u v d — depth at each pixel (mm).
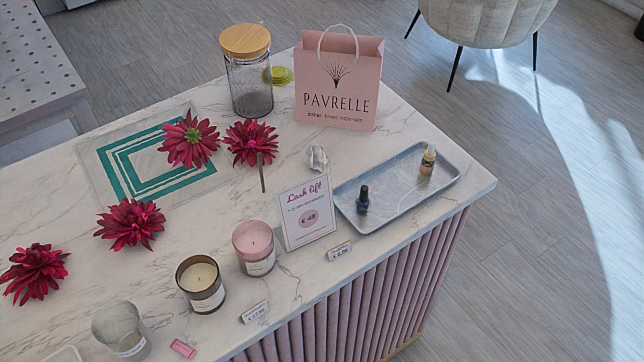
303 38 1077
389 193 1030
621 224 2067
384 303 1226
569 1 3167
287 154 1100
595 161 2292
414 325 1590
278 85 1244
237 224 982
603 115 2489
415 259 1169
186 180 1052
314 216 917
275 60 1312
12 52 1344
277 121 1166
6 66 1305
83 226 978
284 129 1150
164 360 811
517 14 2235
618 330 1773
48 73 1285
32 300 877
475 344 1745
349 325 1194
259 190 1036
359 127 1145
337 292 994
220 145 1116
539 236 2031
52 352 818
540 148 2343
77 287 894
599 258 1964
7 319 854
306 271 917
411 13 3063
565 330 1775
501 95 2581
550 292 1871
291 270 918
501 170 2256
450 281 1902
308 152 1062
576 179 2223
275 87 1243
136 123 1161
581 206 2127
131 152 1103
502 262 1954
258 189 1038
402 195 1027
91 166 1077
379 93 1229
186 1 3150
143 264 925
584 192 2176
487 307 1834
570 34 2934
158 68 2720
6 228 975
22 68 1299
